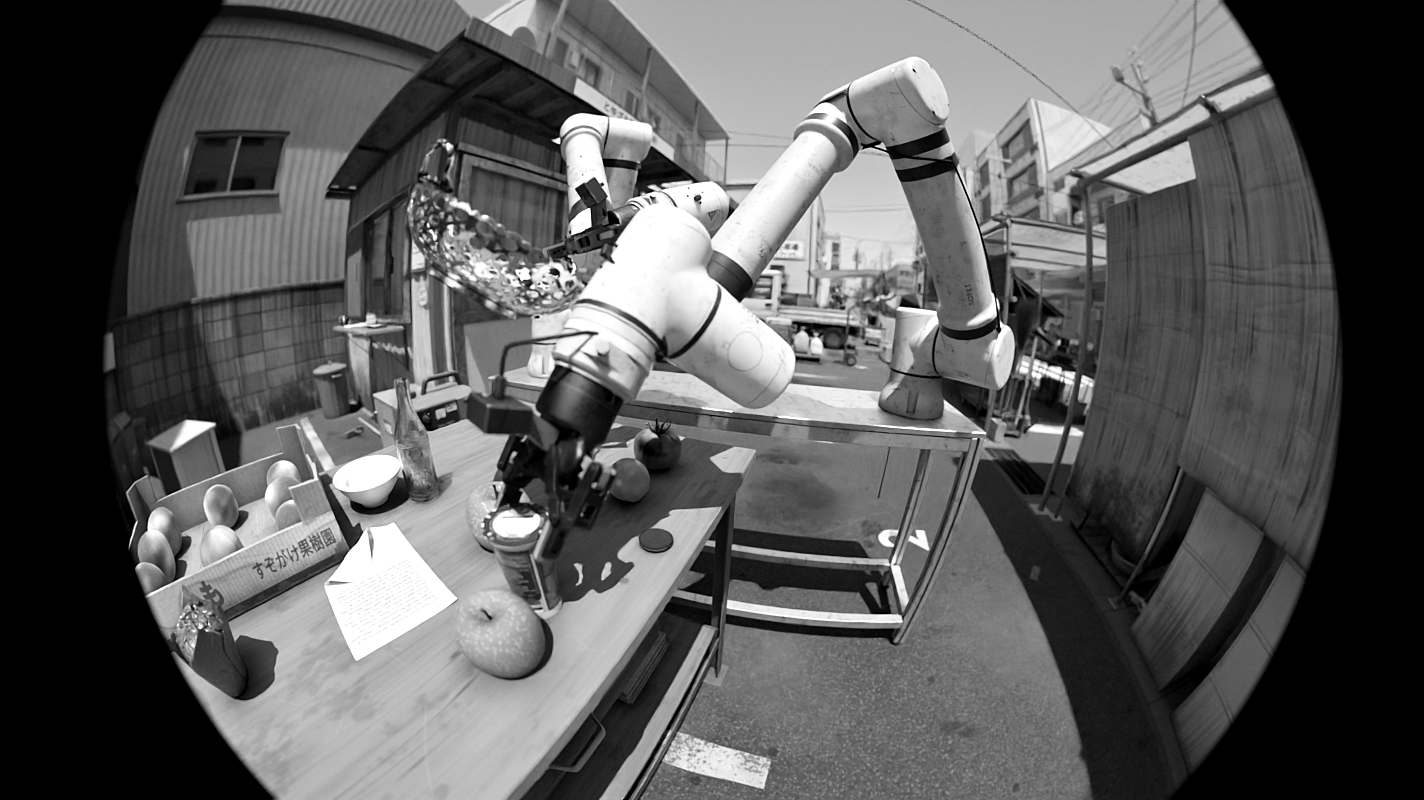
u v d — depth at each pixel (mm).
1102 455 1138
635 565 380
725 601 787
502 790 90
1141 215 791
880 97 463
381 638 170
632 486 489
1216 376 360
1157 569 676
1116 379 1098
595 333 293
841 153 568
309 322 2068
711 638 786
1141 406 879
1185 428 561
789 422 854
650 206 350
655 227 334
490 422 224
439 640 204
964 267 592
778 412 886
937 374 836
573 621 281
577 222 605
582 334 285
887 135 516
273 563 128
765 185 541
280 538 149
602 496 275
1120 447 1001
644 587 346
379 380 2214
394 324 1927
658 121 11619
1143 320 881
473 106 1724
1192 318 538
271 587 113
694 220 351
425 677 158
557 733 157
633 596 330
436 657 184
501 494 295
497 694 175
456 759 98
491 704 163
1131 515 804
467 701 156
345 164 1657
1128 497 859
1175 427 624
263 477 229
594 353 285
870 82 467
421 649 185
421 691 142
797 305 8445
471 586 289
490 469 550
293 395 1908
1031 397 4424
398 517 356
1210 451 357
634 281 313
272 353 1619
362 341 2293
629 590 338
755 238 523
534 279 295
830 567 1249
